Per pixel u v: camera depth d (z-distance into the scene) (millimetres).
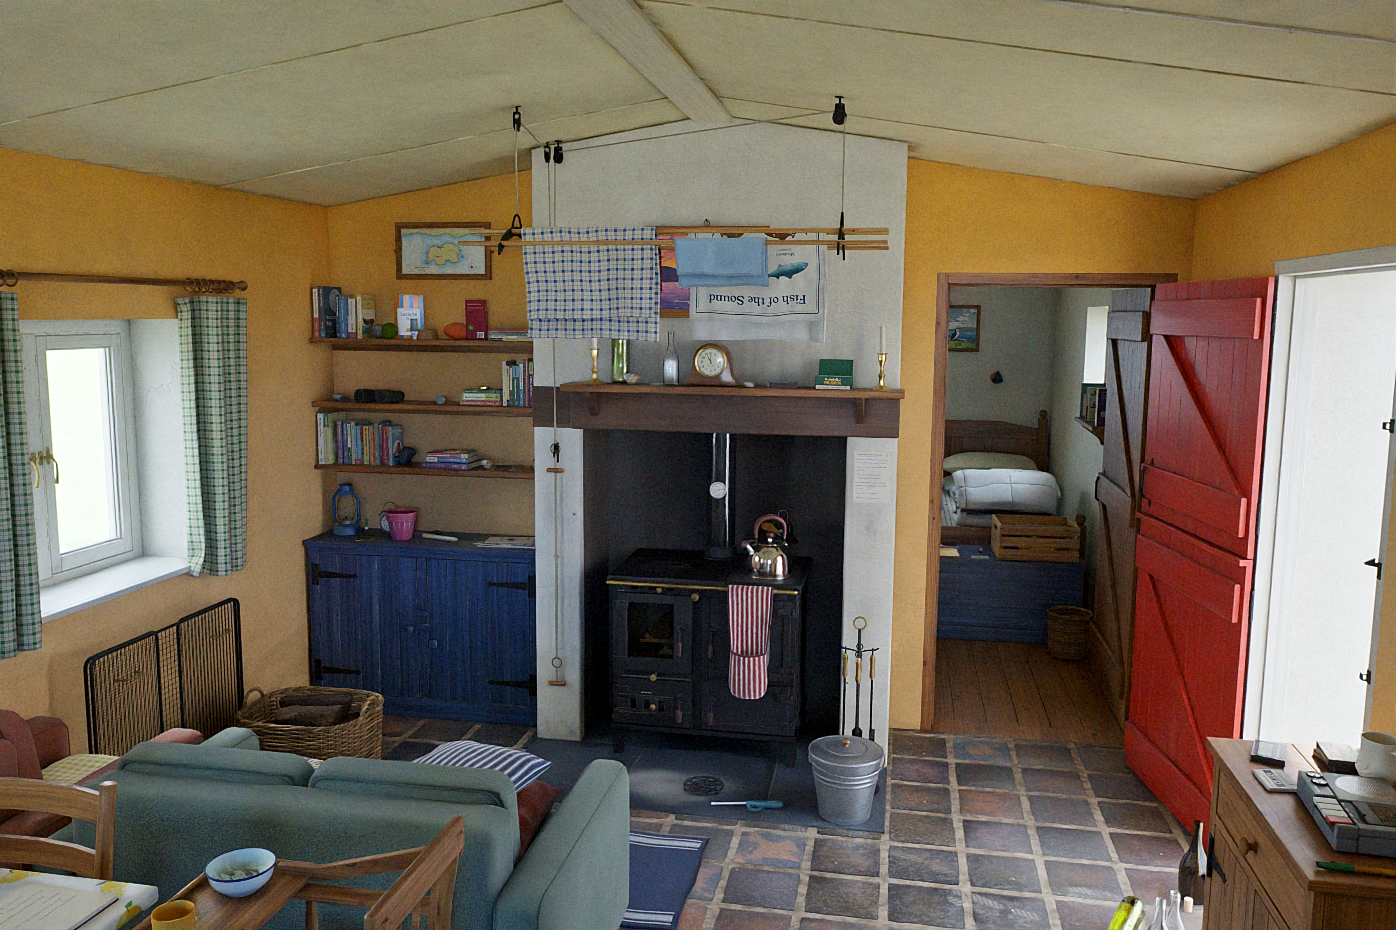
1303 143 2999
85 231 3570
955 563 6177
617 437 4929
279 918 2427
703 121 4225
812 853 3741
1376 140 2707
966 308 8387
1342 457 3453
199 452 4114
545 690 4676
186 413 4049
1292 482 3447
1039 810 4078
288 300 4762
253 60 2773
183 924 1811
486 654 4845
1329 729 3563
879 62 2888
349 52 2805
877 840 3838
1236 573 3569
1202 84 2551
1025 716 5032
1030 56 2561
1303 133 2879
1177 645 4010
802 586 4325
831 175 4186
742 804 4091
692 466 4882
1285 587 3490
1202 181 3900
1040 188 4476
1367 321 3390
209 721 4308
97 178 3615
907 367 4666
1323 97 2485
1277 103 2610
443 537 4945
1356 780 2292
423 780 2483
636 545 4977
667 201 4315
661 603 4387
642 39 2962
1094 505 6401
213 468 4102
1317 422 3453
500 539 4909
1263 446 3470
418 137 3904
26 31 2352
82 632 3617
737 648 4289
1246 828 2407
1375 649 2617
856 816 3933
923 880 3565
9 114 2922
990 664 5776
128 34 2460
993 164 4334
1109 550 5252
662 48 3061
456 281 4989
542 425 4527
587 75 3398
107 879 2220
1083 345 6979
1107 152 3618
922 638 4801
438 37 2808
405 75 3105
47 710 3478
